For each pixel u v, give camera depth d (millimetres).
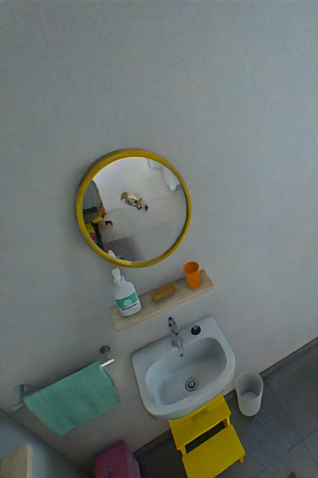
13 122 630
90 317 1003
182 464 1678
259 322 1650
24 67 597
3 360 913
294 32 860
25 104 625
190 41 726
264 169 1076
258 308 1566
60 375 1067
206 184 974
